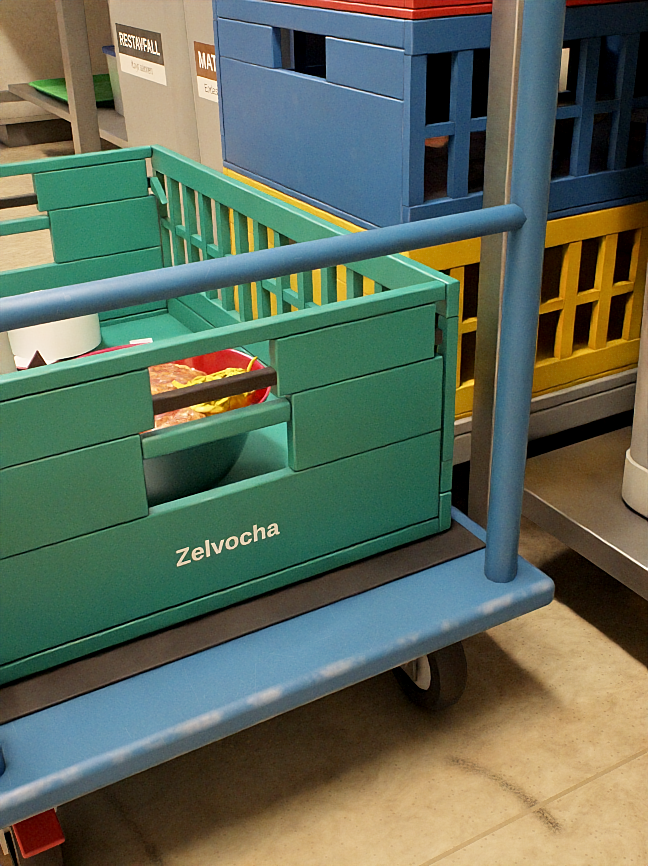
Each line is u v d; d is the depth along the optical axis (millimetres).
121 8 1659
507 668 955
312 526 779
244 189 1021
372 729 888
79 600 700
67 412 641
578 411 1112
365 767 849
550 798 816
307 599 781
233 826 797
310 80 1009
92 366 638
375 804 814
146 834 792
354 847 777
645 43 1382
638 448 921
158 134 1665
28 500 651
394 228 625
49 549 673
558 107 961
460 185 933
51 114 3133
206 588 751
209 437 702
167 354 661
